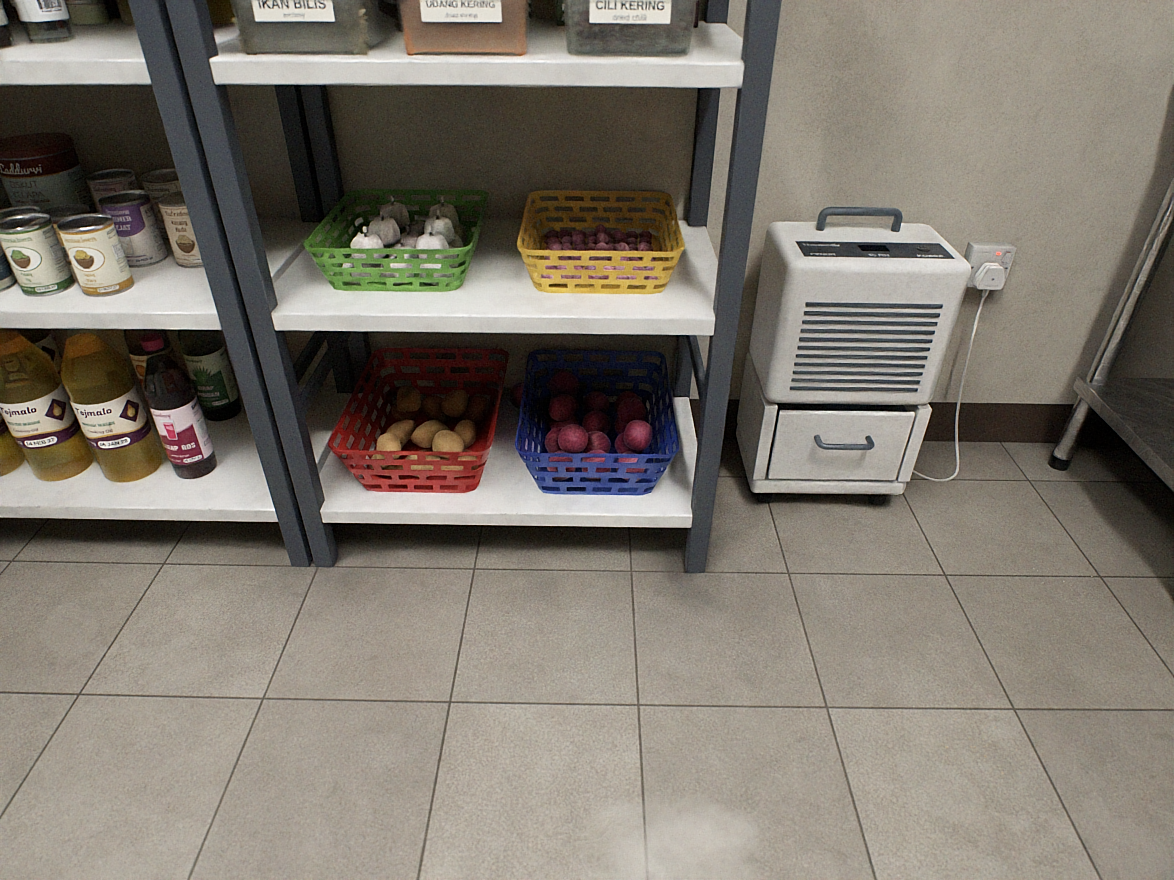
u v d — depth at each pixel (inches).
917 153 56.74
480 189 58.73
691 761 44.67
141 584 55.91
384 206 52.91
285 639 51.85
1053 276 62.15
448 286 47.93
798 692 48.65
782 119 55.51
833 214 54.87
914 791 43.18
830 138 56.22
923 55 52.92
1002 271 59.51
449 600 54.91
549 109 55.33
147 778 43.44
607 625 53.11
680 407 65.97
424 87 54.57
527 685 48.97
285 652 50.95
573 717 47.05
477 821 41.62
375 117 55.78
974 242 60.42
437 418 62.64
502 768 44.22
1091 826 41.49
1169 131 55.51
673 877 39.27
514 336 65.97
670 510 54.73
